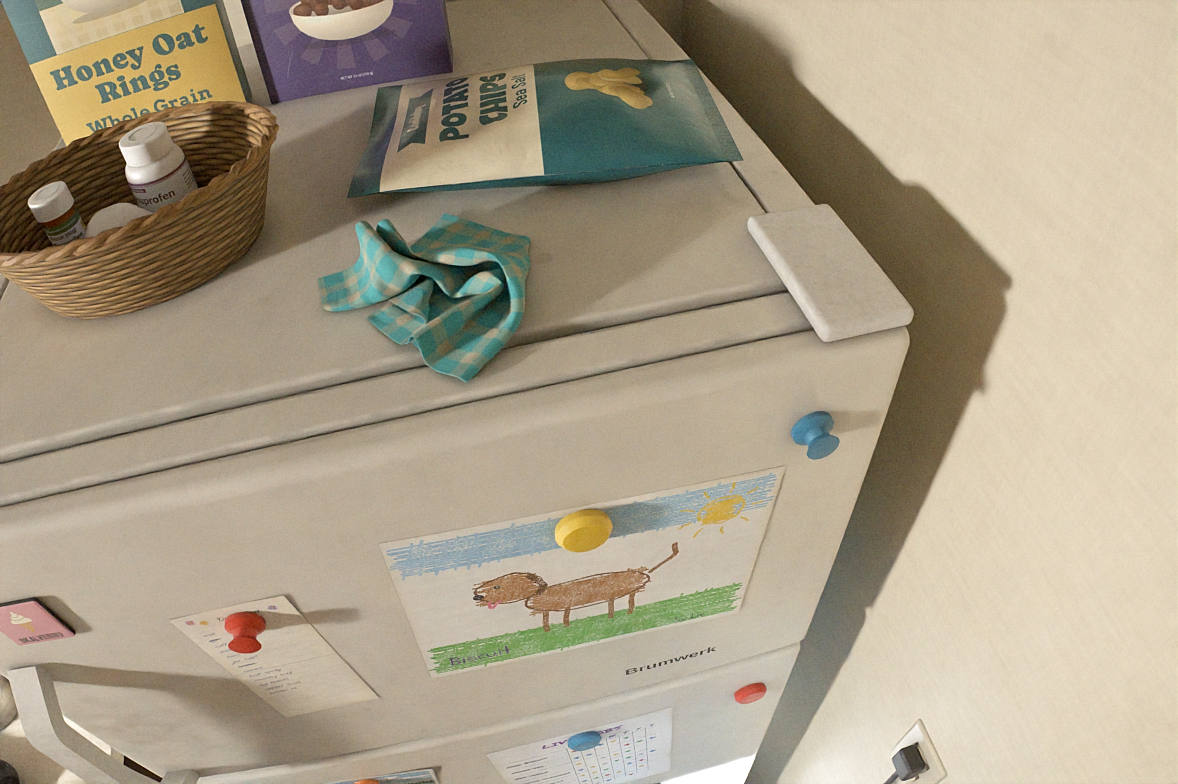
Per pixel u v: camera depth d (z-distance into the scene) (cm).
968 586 63.9
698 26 98.6
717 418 47.2
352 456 42.0
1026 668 56.6
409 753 75.6
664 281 50.6
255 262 54.5
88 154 55.5
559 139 56.3
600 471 48.0
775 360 45.7
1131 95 35.9
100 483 41.6
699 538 57.1
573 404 44.0
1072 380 46.4
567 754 87.2
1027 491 53.4
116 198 58.2
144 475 41.5
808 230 51.7
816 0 66.9
